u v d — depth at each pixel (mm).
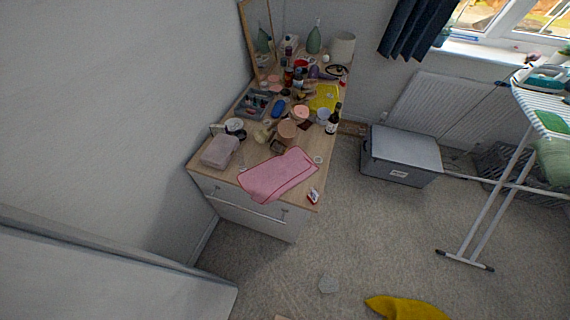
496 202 1696
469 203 1678
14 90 368
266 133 960
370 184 1746
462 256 1418
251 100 1205
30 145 410
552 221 1614
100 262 375
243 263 1325
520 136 1763
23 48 365
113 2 478
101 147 546
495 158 1721
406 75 1675
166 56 663
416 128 1934
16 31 351
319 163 939
